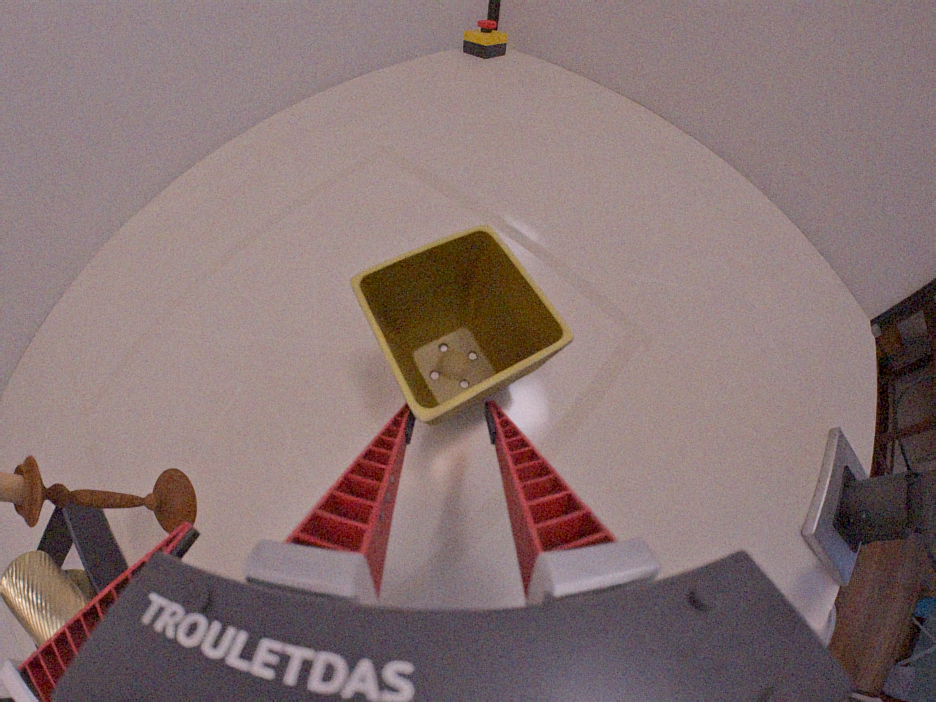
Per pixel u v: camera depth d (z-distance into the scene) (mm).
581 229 301
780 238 348
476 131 363
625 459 217
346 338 243
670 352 253
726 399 238
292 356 234
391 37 414
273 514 188
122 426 195
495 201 308
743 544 186
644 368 246
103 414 195
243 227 286
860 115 155
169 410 207
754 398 240
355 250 276
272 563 52
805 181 311
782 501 199
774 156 333
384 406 224
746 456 218
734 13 204
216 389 219
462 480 208
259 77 319
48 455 161
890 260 228
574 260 284
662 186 350
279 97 373
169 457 192
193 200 308
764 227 351
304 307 251
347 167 325
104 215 257
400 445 121
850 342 284
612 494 206
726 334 265
